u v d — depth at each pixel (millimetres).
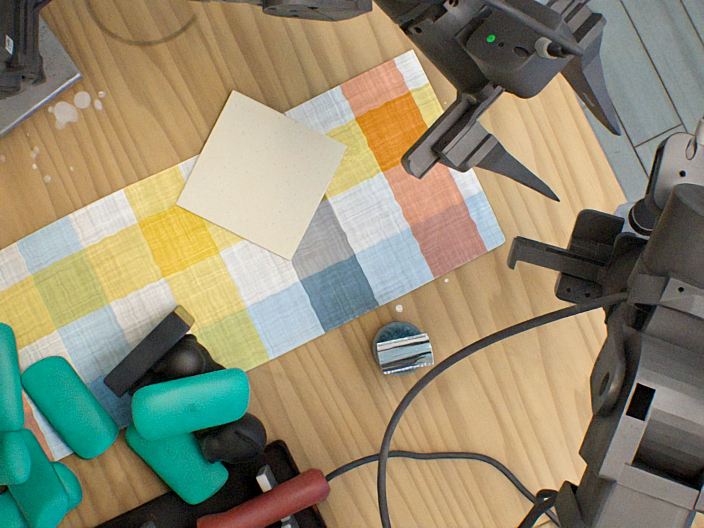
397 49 1093
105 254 1087
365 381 1087
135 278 1087
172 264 1087
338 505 1085
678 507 604
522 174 810
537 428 1086
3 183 1091
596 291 787
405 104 1090
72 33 1093
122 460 1086
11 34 924
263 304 1086
